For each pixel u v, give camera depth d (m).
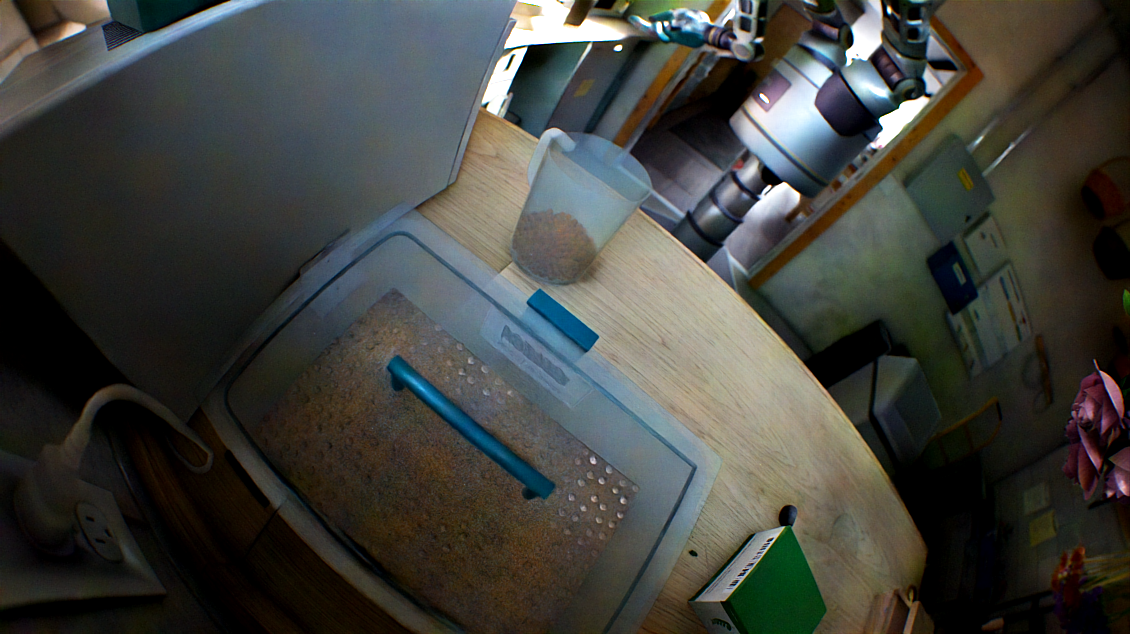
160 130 0.062
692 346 0.472
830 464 0.503
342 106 0.185
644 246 0.512
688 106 3.214
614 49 1.301
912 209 1.208
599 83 1.537
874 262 1.568
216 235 0.160
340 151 0.222
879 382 1.210
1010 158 0.500
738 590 0.301
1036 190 0.448
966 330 1.297
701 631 0.335
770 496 0.433
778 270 1.979
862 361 1.700
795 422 0.499
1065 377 0.666
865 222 1.464
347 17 0.114
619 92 1.725
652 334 0.455
